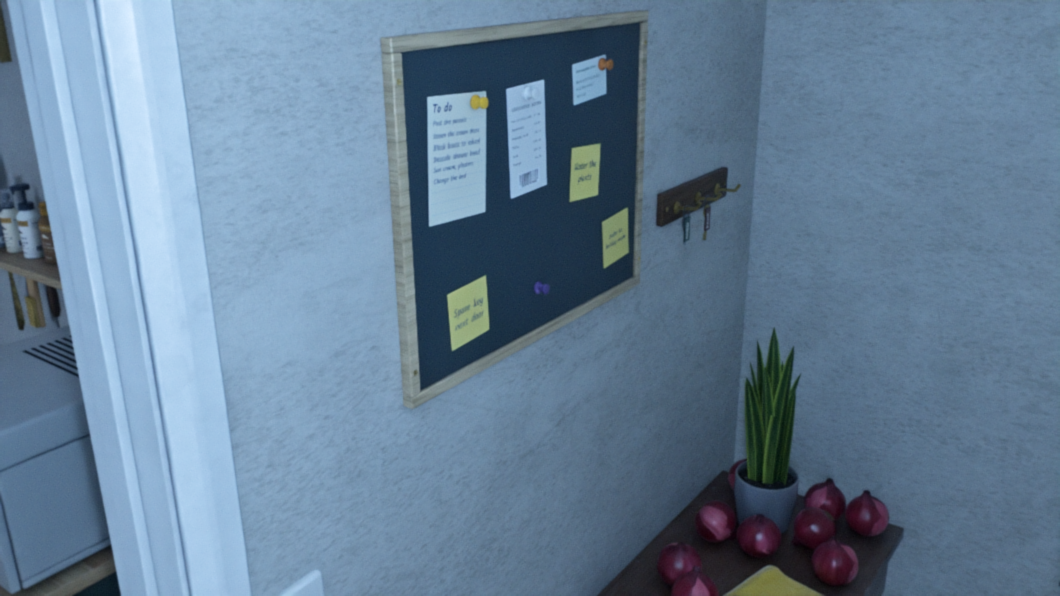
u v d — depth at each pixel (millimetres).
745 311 2000
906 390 1842
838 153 1788
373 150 1012
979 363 1745
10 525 1593
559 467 1477
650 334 1651
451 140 1094
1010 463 1764
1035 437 1724
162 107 778
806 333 1932
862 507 1752
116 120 760
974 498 1823
